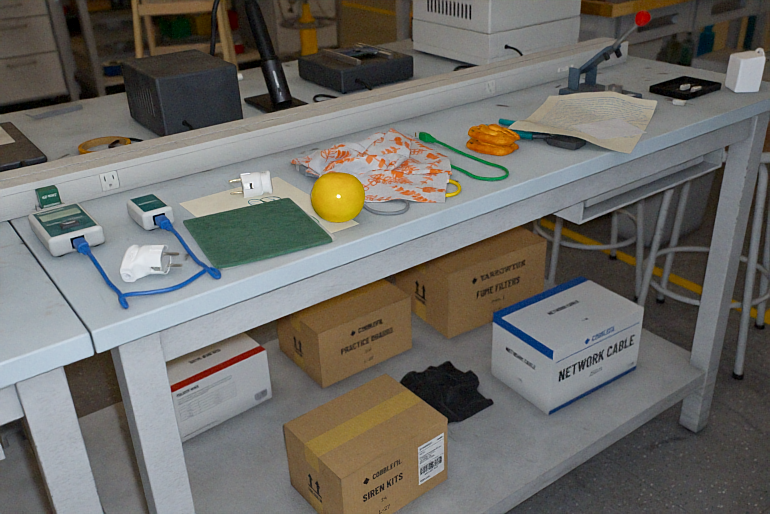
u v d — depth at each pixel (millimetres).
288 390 1869
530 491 1584
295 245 995
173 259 982
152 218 1050
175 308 885
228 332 991
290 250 984
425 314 2116
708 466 1872
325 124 1375
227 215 1088
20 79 4343
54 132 1481
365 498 1435
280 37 5199
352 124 1411
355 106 1404
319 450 1441
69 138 1445
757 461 1883
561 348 1683
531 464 1614
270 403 1827
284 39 5222
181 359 1760
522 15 1790
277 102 1547
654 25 3006
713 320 1816
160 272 933
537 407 1779
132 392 926
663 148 1366
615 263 2809
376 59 1707
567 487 1823
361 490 1419
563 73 1705
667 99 1536
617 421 1727
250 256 971
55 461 898
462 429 1719
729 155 1655
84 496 939
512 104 1547
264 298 1006
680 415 1988
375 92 1484
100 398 2196
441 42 1894
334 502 1428
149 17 3795
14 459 1688
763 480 1827
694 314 2482
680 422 1995
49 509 1552
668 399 1813
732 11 3248
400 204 1115
